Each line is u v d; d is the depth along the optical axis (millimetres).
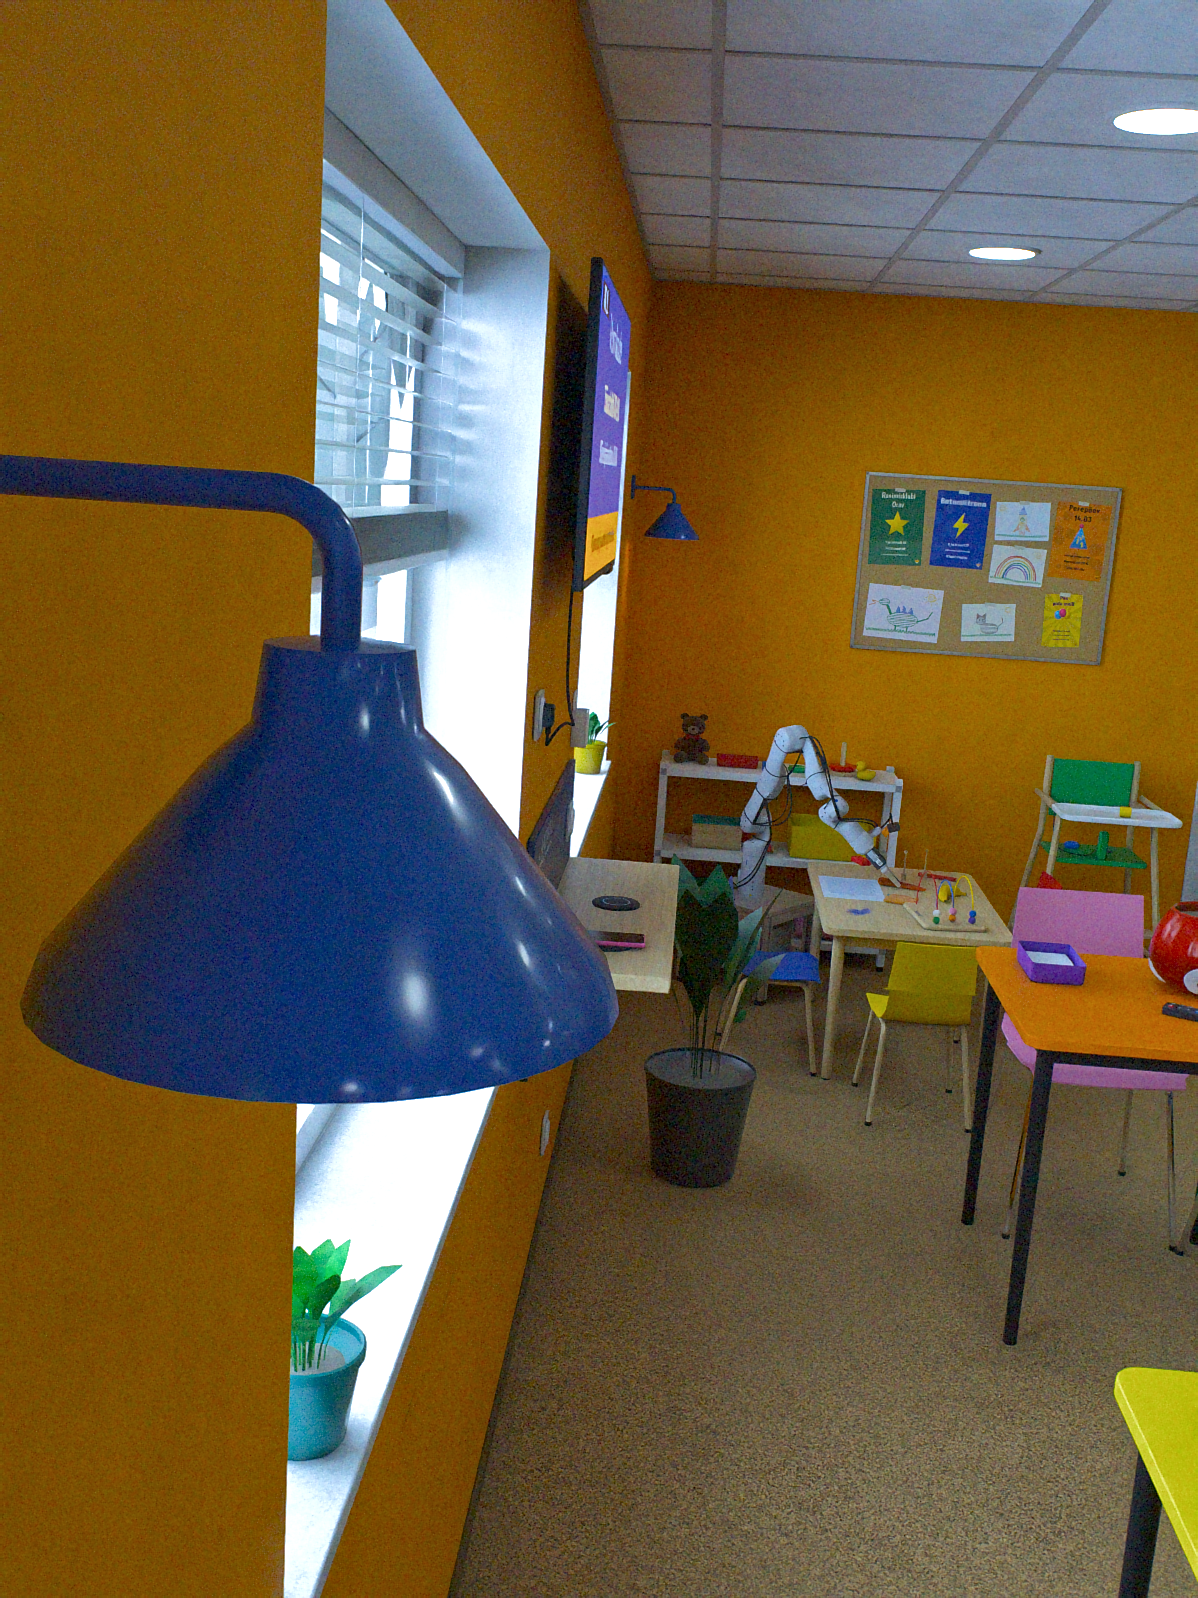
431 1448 2182
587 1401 3209
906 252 5072
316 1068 466
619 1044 5262
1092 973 3848
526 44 2065
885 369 6143
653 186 4235
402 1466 1921
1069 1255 3977
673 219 4737
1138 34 2622
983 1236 4050
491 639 2651
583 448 2696
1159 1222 4198
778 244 5081
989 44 2734
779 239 4979
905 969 4635
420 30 1380
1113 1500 3000
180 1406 972
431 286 2485
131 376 761
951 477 6189
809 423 6200
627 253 4508
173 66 785
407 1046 475
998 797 6440
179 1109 924
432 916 499
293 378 1052
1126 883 6301
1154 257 4851
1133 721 6346
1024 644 6301
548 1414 3156
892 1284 3771
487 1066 487
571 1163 4322
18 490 534
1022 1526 2905
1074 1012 3538
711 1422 3165
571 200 2804
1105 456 6154
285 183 998
